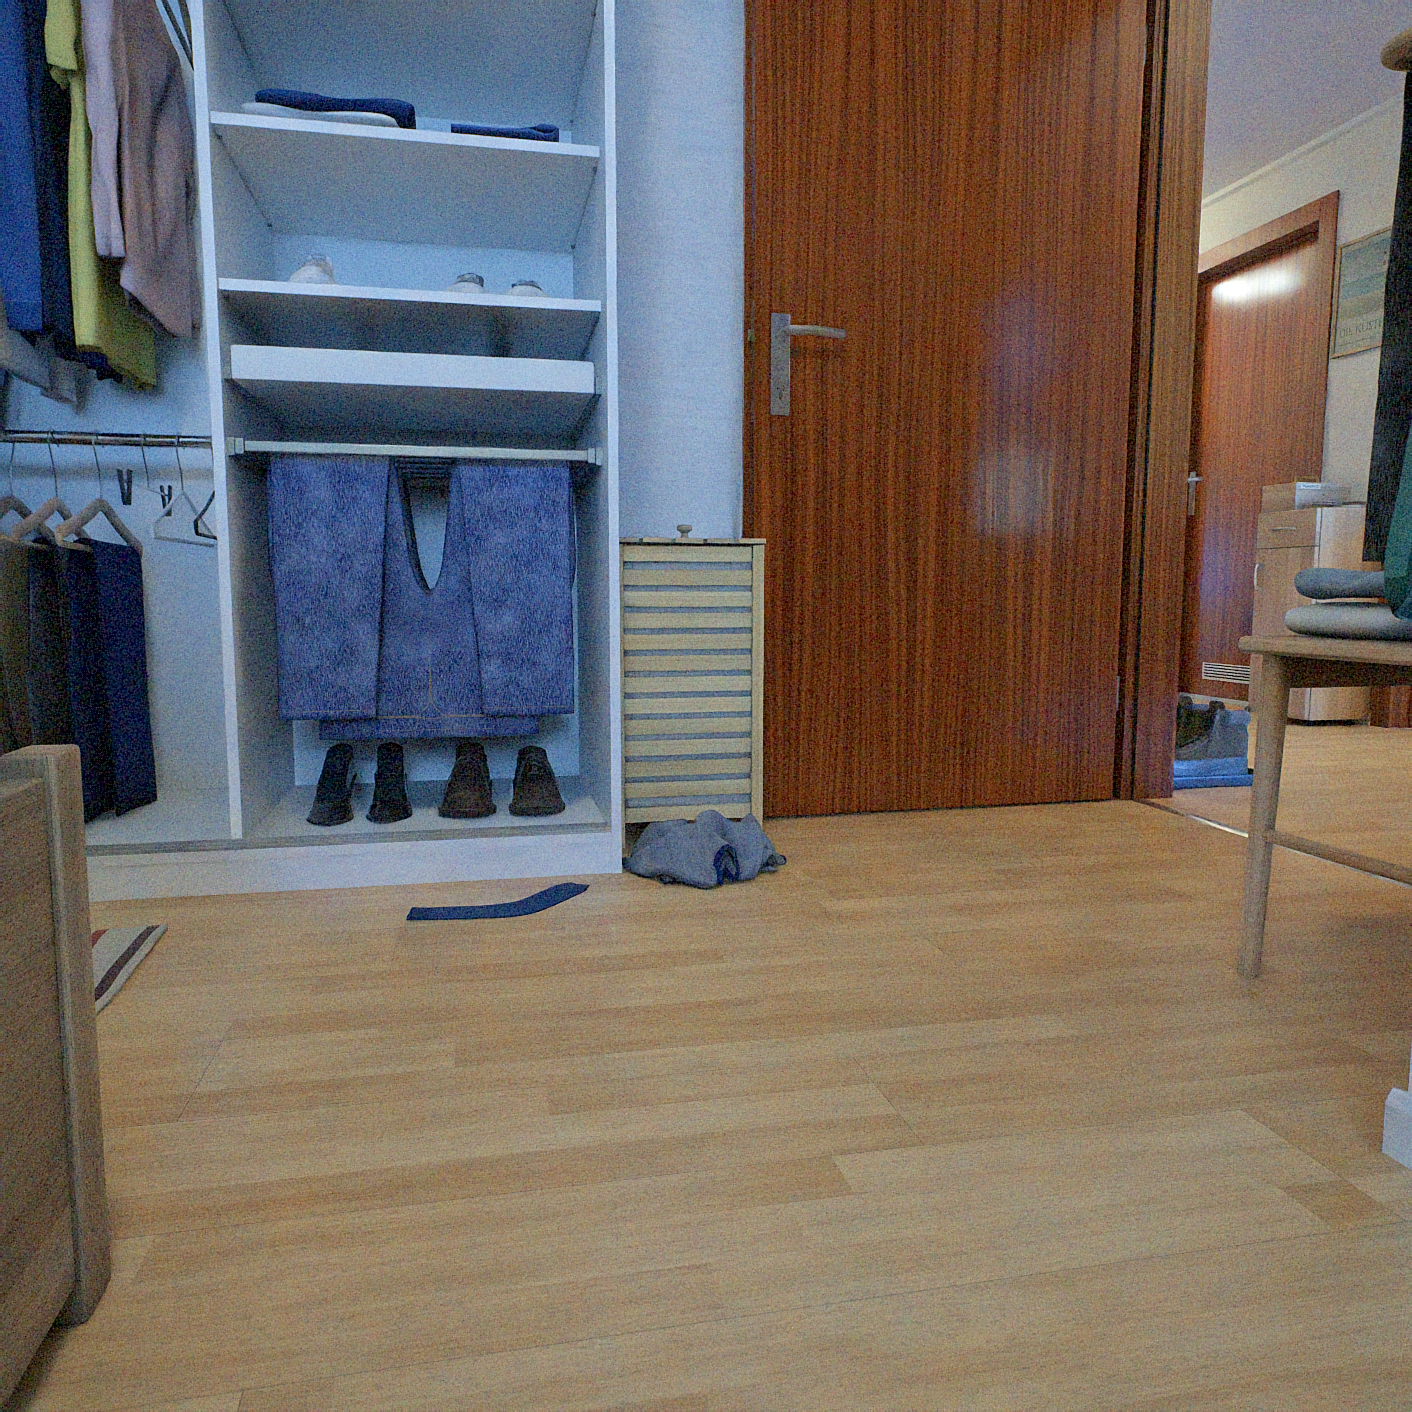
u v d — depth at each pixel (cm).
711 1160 96.0
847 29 225.3
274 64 208.3
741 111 247.1
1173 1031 124.3
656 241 246.1
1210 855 207.6
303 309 189.5
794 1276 79.8
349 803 206.3
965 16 231.2
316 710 190.4
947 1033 123.6
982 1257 82.1
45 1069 69.6
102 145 173.7
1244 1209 88.6
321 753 240.2
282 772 224.4
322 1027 125.2
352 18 191.6
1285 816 243.9
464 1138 99.8
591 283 205.1
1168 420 254.9
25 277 174.6
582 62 207.1
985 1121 103.1
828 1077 112.4
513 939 156.9
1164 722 263.1
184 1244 83.7
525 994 135.5
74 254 176.5
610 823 194.0
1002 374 241.9
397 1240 84.2
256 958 148.8
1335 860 124.4
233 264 188.9
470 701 201.8
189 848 178.1
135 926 163.1
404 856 185.9
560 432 238.6
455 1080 111.6
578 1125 102.2
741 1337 73.2
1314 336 433.7
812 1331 73.8
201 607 231.9
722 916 168.1
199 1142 99.2
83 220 176.0
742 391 231.2
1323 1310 76.2
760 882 187.8
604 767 201.5
